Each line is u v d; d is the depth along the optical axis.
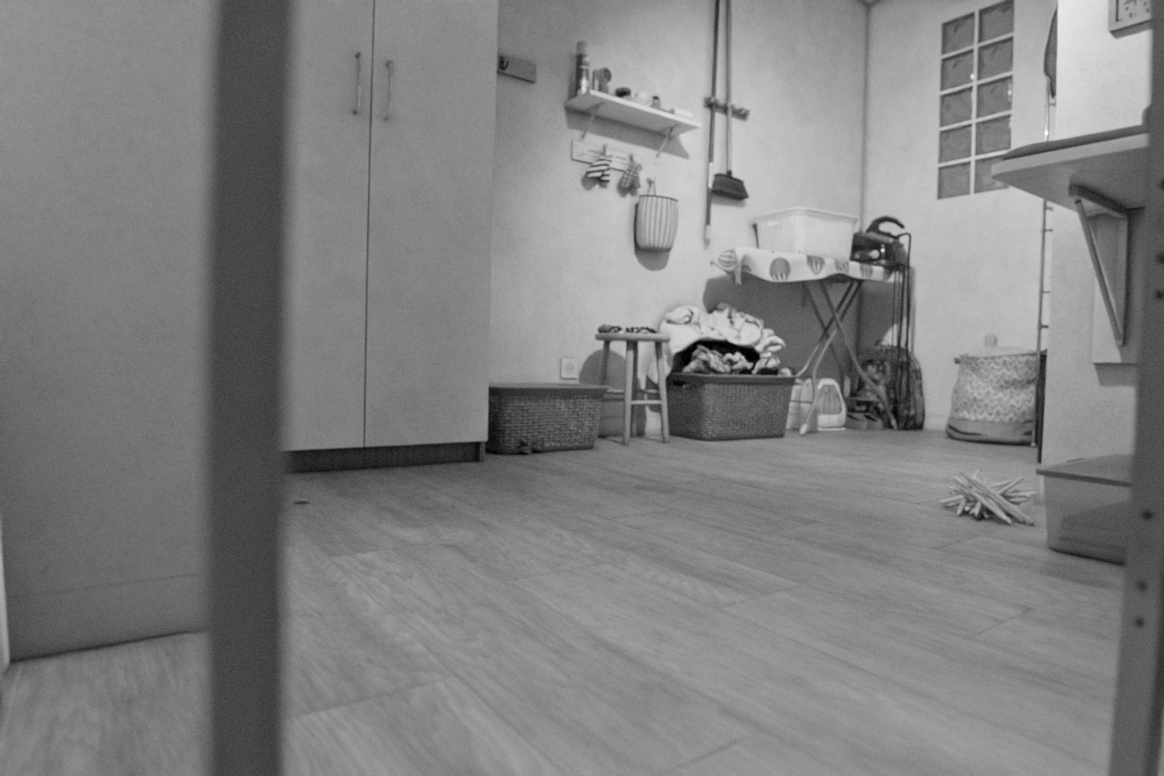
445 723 0.632
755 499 1.730
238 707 0.205
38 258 0.714
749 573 1.116
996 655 0.807
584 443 2.594
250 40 0.198
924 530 1.436
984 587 1.064
